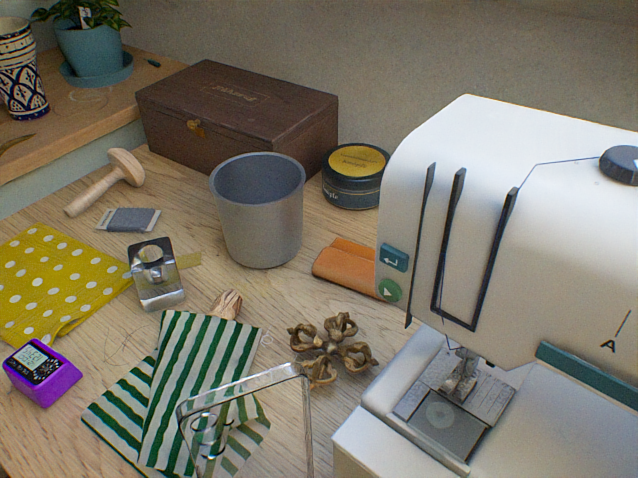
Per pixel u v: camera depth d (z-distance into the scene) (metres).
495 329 0.258
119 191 0.731
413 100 0.719
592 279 0.207
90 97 0.855
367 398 0.375
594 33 0.539
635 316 0.203
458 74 0.657
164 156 0.796
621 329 0.210
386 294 0.298
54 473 0.424
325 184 0.681
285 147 0.658
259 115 0.682
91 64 0.863
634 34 0.518
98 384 0.488
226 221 0.565
